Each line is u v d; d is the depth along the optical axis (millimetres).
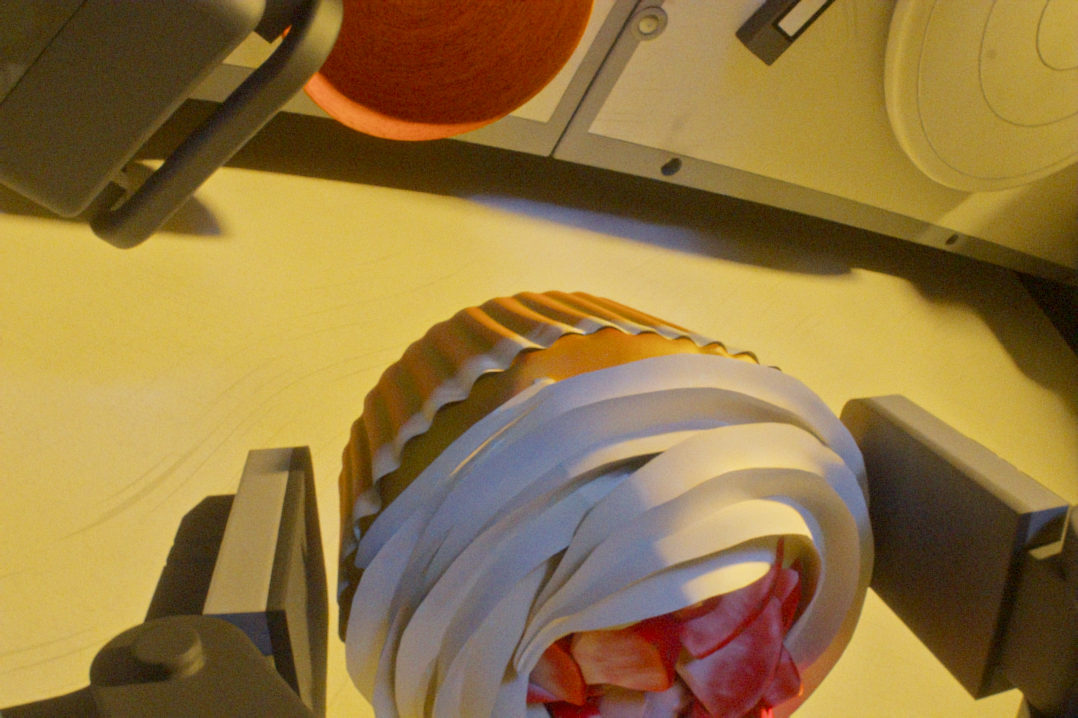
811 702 348
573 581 82
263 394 333
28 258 321
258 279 371
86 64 188
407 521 89
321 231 410
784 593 97
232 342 342
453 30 367
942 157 510
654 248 533
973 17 424
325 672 92
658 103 456
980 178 540
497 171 513
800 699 108
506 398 93
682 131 477
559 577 85
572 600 84
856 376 543
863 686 367
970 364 642
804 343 539
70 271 327
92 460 280
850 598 101
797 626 106
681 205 587
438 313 408
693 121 474
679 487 84
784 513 87
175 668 56
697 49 435
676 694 98
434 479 92
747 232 606
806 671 109
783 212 658
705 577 81
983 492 83
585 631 88
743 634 96
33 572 245
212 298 352
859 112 507
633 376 92
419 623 87
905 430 98
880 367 566
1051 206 663
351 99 347
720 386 94
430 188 472
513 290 444
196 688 55
